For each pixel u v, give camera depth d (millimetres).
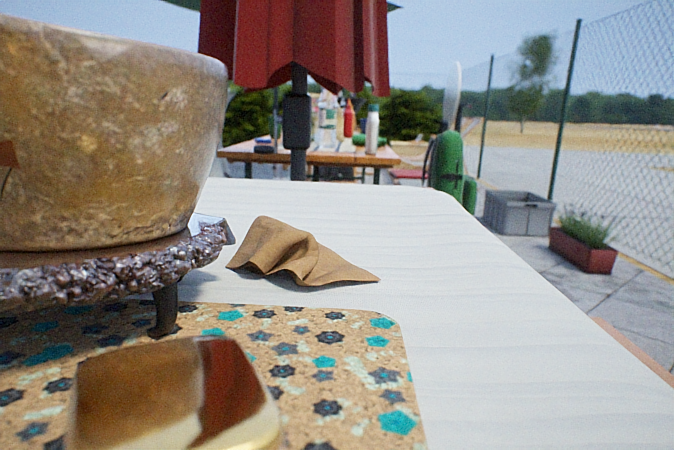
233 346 195
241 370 177
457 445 235
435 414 258
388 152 1971
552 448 231
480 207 4934
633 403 261
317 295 416
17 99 233
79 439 138
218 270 470
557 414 254
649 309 2422
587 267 2926
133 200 285
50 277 252
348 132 2871
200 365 179
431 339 342
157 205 301
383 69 1411
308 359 300
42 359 291
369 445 226
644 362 926
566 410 257
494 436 241
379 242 593
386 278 465
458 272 477
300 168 1394
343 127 2873
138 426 144
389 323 356
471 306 398
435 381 289
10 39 224
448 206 813
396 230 656
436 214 753
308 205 807
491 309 390
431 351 325
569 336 342
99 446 136
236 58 1114
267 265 442
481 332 353
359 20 1164
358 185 1014
